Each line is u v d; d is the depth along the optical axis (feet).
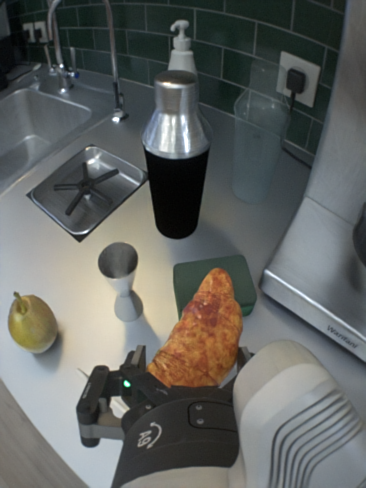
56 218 1.506
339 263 1.095
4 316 1.178
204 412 0.358
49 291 1.257
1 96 2.743
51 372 1.038
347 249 1.136
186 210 1.258
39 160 1.835
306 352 0.218
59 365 1.057
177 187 1.150
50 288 1.266
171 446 0.299
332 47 1.265
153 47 2.160
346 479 0.184
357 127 0.951
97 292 1.253
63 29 2.646
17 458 3.055
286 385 0.186
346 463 0.181
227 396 0.492
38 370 1.040
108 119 2.116
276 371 0.198
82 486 2.922
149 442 0.323
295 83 1.507
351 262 1.094
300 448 0.185
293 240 1.175
